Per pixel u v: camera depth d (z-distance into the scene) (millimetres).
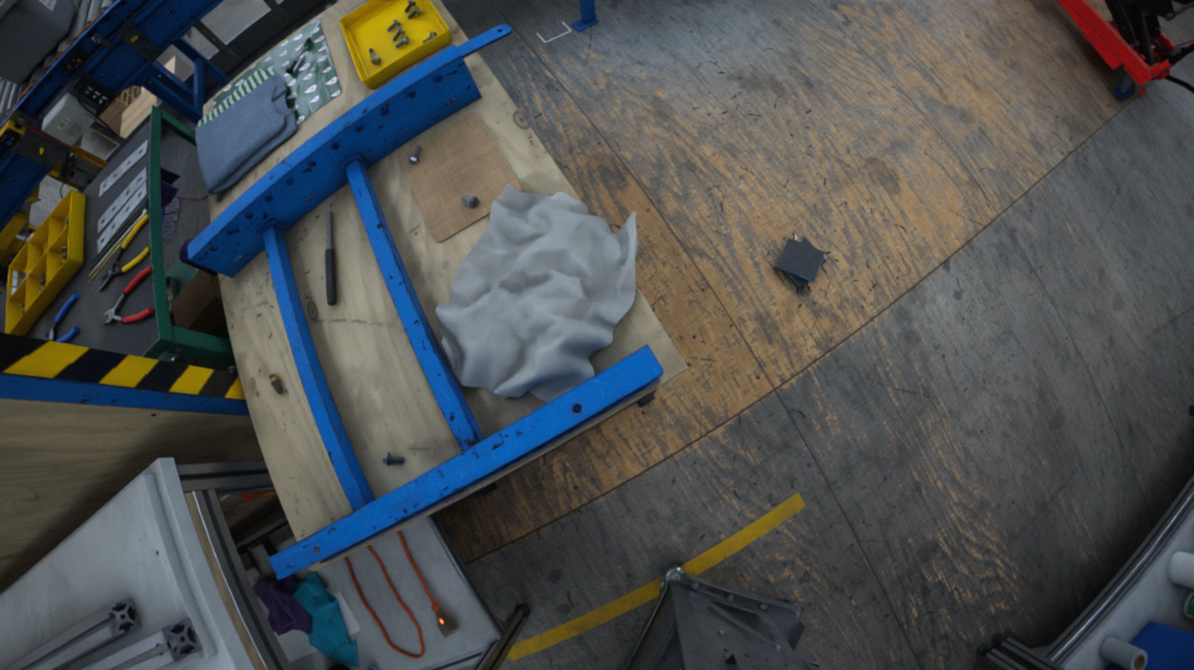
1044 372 1109
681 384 1241
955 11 1435
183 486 410
